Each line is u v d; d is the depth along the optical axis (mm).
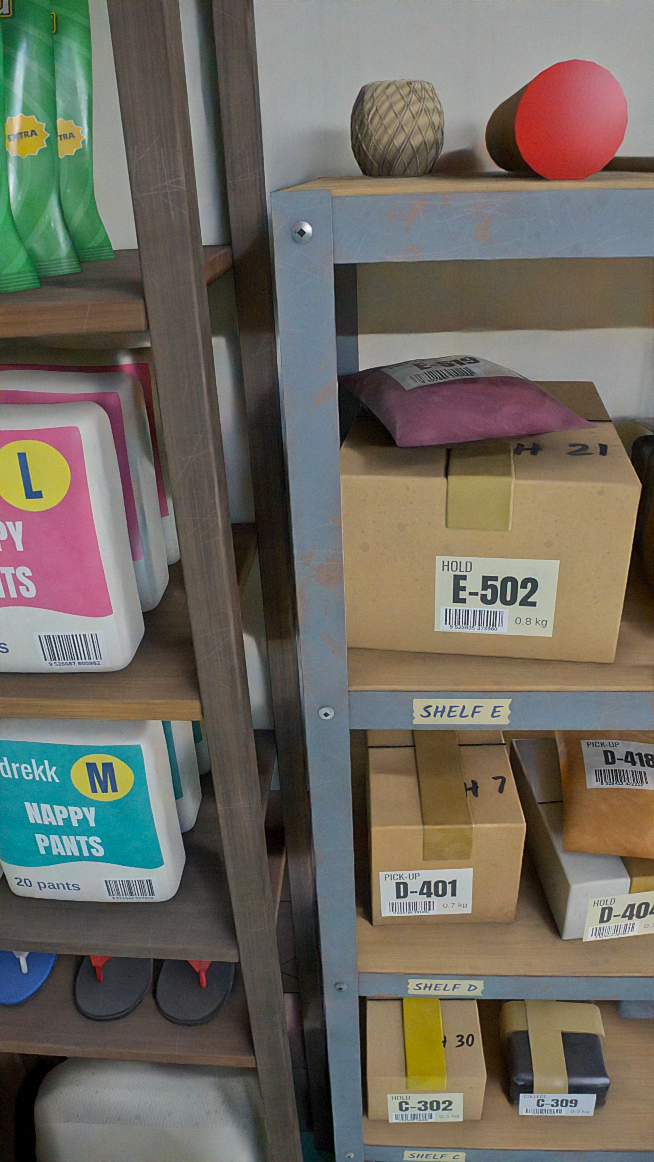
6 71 573
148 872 825
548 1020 976
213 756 681
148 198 474
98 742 759
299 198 436
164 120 453
